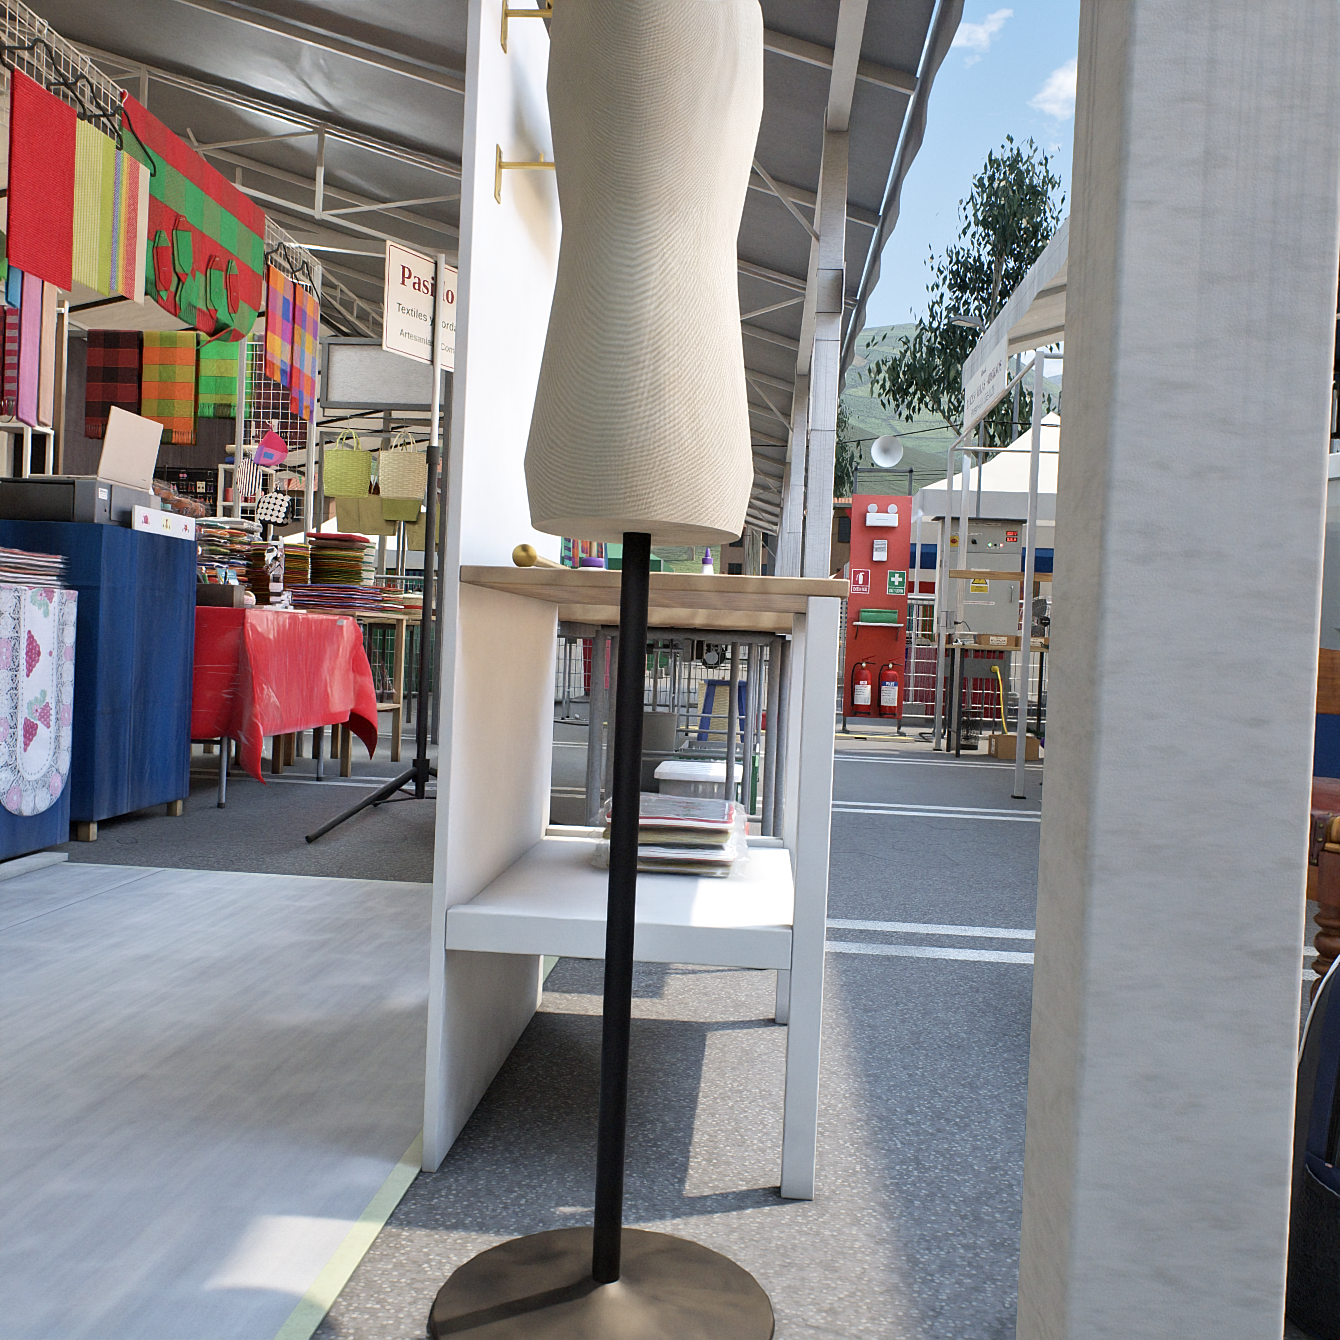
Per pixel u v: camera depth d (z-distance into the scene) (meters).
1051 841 0.517
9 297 4.022
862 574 10.663
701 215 1.142
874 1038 2.203
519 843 2.042
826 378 4.034
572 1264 1.308
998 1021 2.338
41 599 3.483
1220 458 0.457
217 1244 1.364
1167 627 0.459
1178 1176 0.462
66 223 4.128
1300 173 0.454
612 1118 1.241
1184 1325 0.462
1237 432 0.456
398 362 7.664
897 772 7.149
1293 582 0.456
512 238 1.785
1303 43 0.453
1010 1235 1.473
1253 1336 0.460
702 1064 2.027
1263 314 0.455
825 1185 1.589
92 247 4.301
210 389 7.724
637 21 1.084
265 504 6.517
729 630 2.638
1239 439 0.456
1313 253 0.454
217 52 5.764
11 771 3.377
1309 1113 1.306
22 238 3.915
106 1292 1.257
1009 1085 1.990
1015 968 2.743
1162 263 0.457
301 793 5.133
